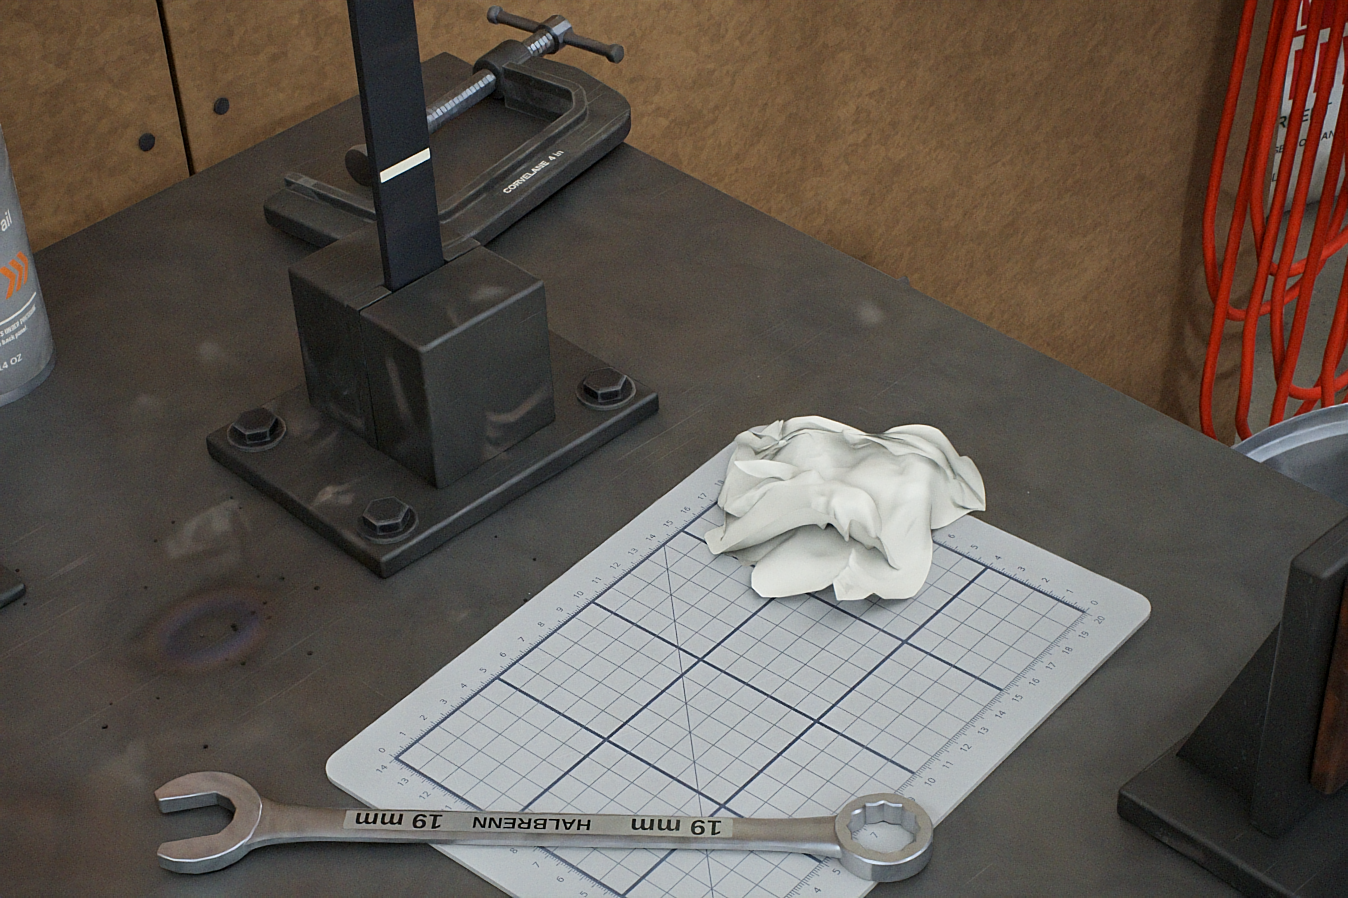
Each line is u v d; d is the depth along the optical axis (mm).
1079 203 1745
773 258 1058
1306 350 2399
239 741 858
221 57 1173
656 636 880
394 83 879
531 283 922
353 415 959
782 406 980
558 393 979
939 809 808
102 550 941
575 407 972
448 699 863
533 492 950
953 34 1554
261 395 1008
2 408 1013
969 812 810
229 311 1055
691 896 787
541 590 907
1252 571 889
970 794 816
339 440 966
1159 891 780
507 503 944
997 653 862
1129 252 1822
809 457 922
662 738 841
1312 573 708
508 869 801
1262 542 900
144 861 818
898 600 886
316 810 819
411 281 930
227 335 1042
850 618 880
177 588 921
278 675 882
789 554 893
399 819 813
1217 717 782
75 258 1094
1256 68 1823
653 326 1026
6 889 813
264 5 1176
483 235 1066
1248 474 930
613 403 969
